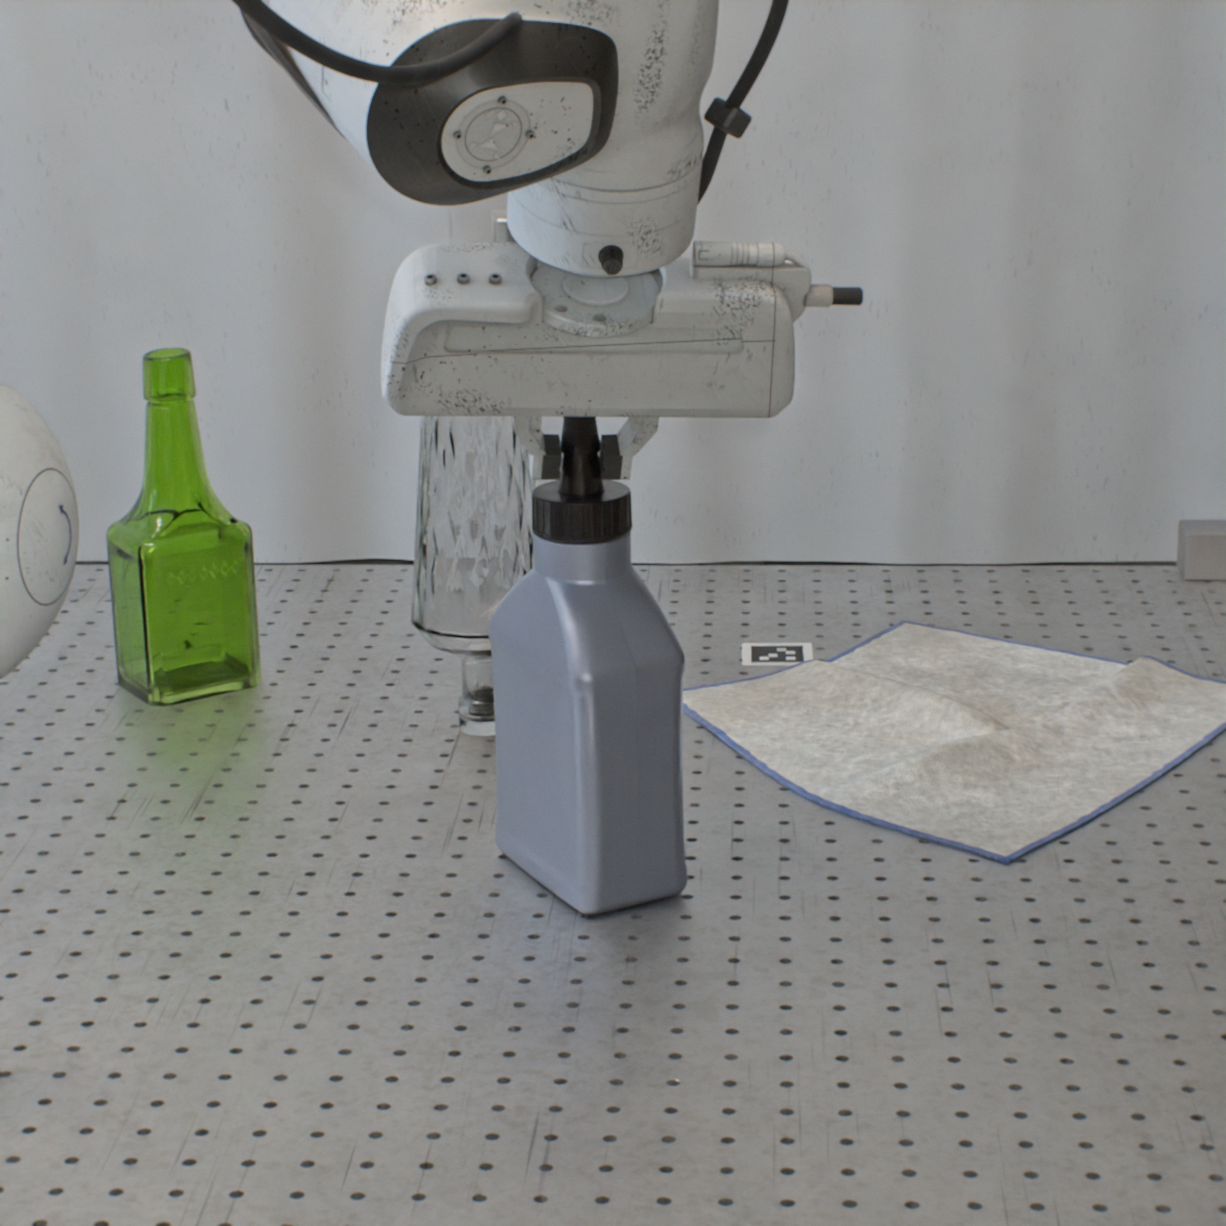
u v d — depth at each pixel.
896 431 1.889
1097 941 1.297
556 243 1.182
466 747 1.571
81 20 1.837
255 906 1.355
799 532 1.923
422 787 1.510
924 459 1.894
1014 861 1.394
